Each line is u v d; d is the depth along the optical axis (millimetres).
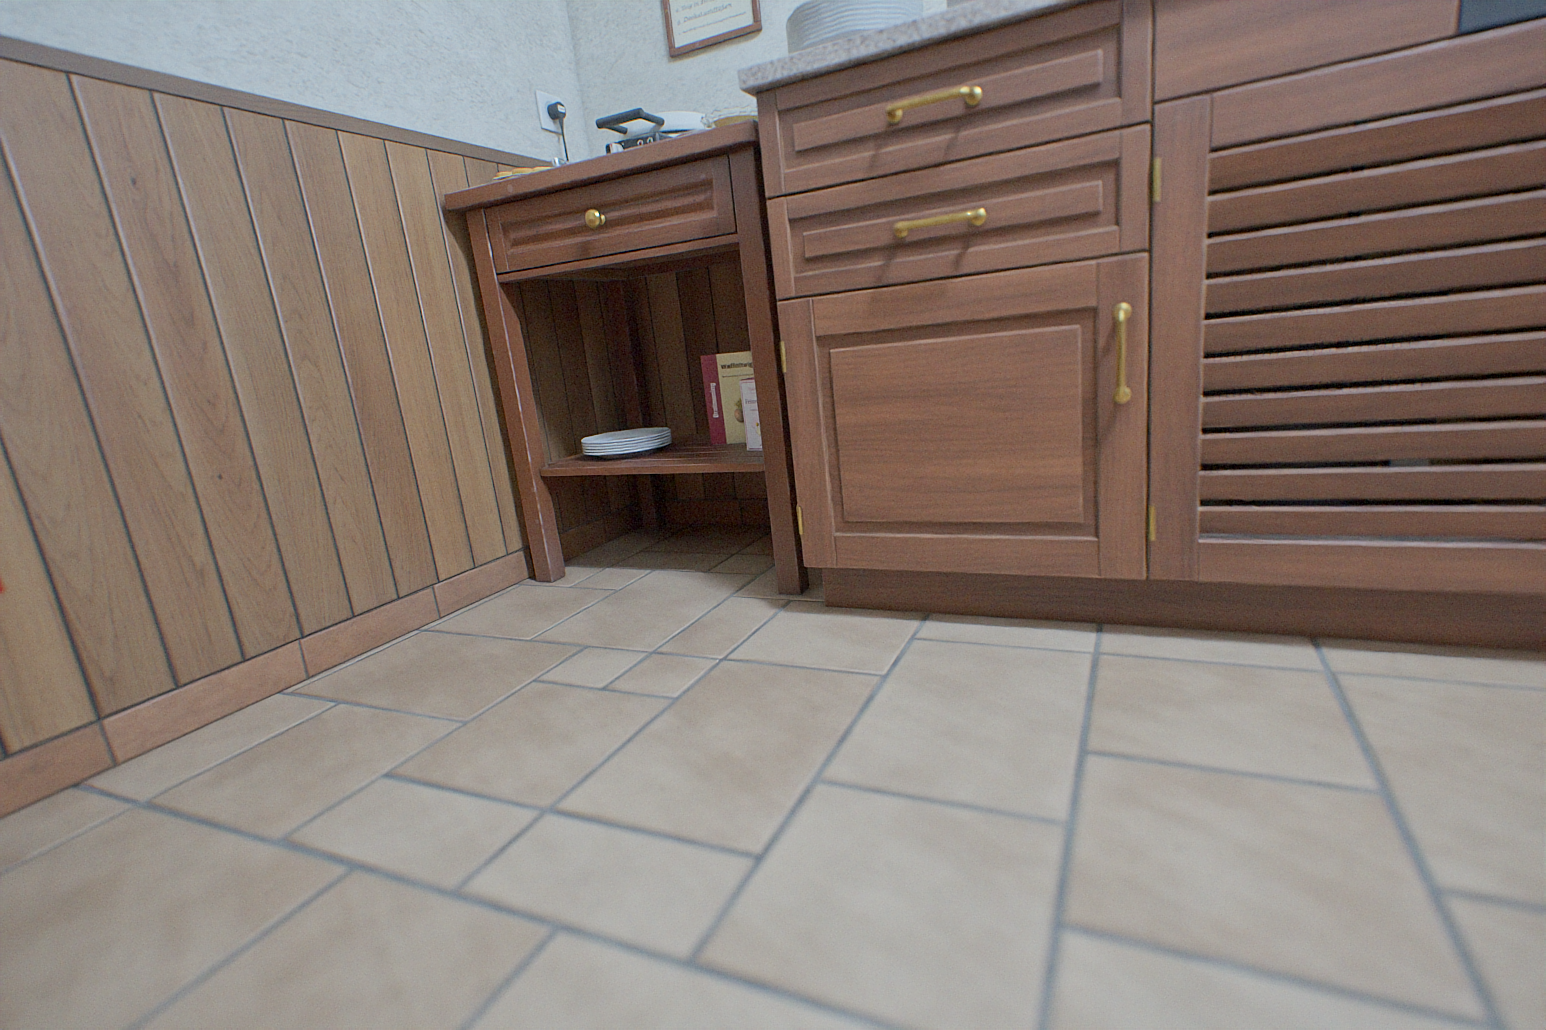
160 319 1166
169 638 1178
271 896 798
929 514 1236
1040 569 1182
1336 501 1195
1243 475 1035
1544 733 842
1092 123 1005
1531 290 873
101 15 1111
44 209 1049
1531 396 899
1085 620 1243
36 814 1017
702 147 1331
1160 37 953
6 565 1016
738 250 1866
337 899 782
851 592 1410
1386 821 733
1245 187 1465
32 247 1039
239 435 1264
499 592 1761
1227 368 1014
